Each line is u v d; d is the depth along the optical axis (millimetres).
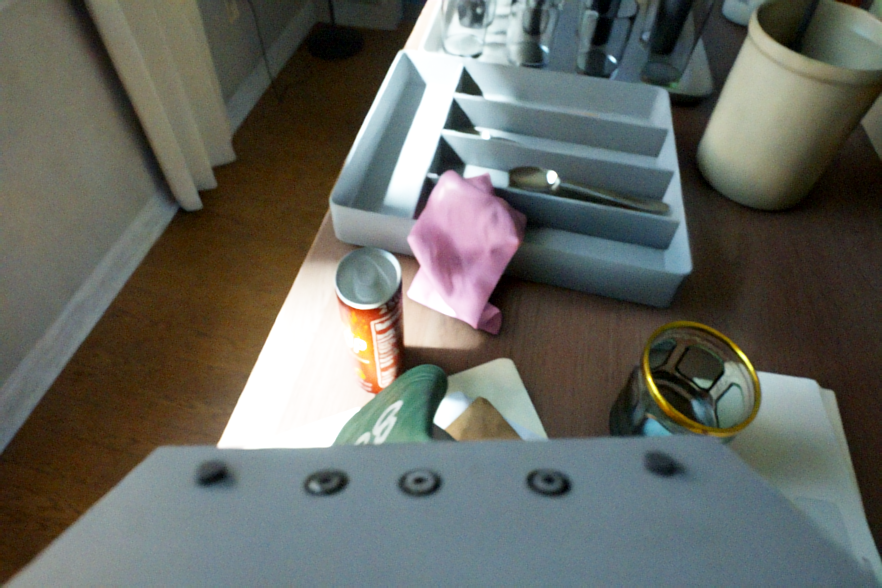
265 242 1596
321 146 1889
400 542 75
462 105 664
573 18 882
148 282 1497
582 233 564
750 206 597
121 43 1233
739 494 84
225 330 1398
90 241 1373
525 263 512
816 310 512
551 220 562
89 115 1305
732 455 96
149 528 80
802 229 580
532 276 522
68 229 1298
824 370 470
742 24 875
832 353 481
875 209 602
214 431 1224
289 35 2263
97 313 1413
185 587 67
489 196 473
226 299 1462
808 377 466
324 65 2234
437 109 707
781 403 445
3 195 1118
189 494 89
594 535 75
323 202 1708
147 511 84
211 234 1615
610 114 702
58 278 1292
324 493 87
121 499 88
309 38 2354
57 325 1304
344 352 477
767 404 445
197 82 1548
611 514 80
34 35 1129
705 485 87
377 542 75
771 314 508
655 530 76
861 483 409
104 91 1339
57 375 1310
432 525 79
